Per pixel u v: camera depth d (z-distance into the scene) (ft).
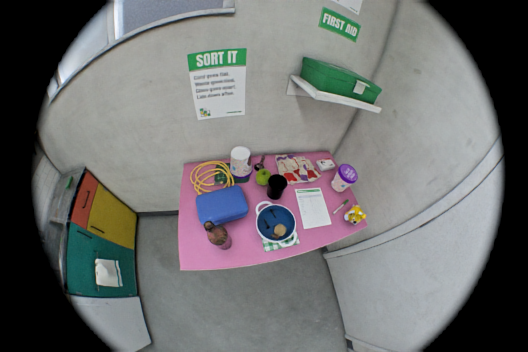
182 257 1.486
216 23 0.837
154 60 0.917
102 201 1.904
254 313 2.623
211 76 1.371
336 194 2.406
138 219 3.602
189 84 1.360
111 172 1.890
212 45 1.052
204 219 1.647
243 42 1.113
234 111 1.878
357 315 1.936
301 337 2.121
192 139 2.064
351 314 2.154
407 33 0.572
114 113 1.131
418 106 1.030
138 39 0.591
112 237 1.970
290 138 2.569
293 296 3.034
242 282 3.185
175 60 1.041
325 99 1.217
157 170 2.350
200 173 2.332
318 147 2.946
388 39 0.947
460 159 0.548
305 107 2.063
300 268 3.590
